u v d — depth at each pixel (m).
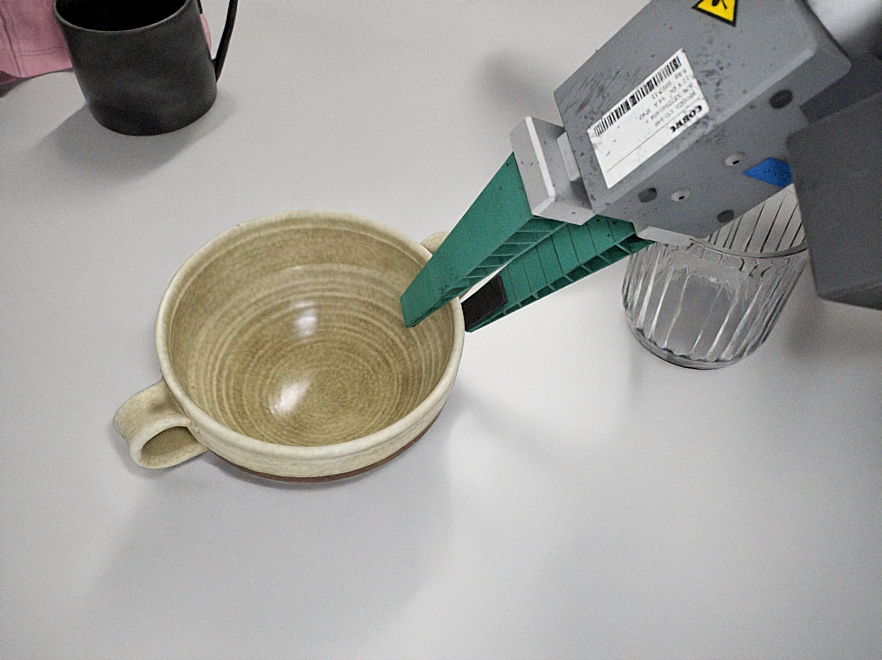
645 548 0.354
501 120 0.547
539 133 0.281
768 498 0.370
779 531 0.360
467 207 0.491
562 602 0.338
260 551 0.351
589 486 0.373
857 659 0.325
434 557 0.350
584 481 0.374
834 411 0.401
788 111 0.235
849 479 0.377
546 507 0.366
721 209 0.285
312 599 0.338
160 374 0.410
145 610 0.334
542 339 0.427
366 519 0.361
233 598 0.338
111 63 0.483
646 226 0.308
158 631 0.329
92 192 0.496
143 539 0.354
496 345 0.424
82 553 0.349
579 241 0.337
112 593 0.338
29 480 0.371
